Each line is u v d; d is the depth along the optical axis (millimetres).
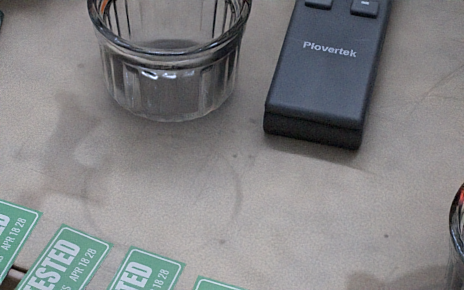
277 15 597
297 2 575
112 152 535
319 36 558
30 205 514
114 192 520
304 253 501
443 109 557
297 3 574
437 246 505
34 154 533
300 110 528
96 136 541
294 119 533
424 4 605
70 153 534
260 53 579
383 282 492
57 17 592
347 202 519
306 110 528
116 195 519
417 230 510
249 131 545
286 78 540
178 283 489
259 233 507
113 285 487
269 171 530
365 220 513
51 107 552
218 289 487
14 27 587
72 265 493
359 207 517
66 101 555
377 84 567
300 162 534
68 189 520
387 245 504
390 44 585
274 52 580
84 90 560
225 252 500
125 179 525
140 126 546
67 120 547
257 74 569
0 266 492
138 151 536
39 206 514
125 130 544
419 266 498
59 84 562
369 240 506
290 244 503
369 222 512
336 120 526
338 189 524
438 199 521
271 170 530
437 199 521
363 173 530
